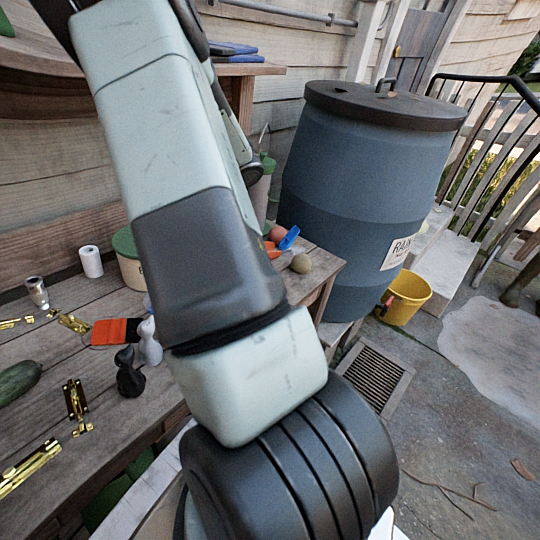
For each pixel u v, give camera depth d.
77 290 0.783
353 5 1.346
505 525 1.294
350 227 1.072
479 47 3.042
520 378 1.814
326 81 1.162
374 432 0.203
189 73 0.208
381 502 0.198
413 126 0.890
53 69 0.505
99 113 0.216
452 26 2.231
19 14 0.638
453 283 2.150
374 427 0.204
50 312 0.710
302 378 0.198
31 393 0.574
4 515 0.464
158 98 0.204
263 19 1.018
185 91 0.202
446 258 2.394
